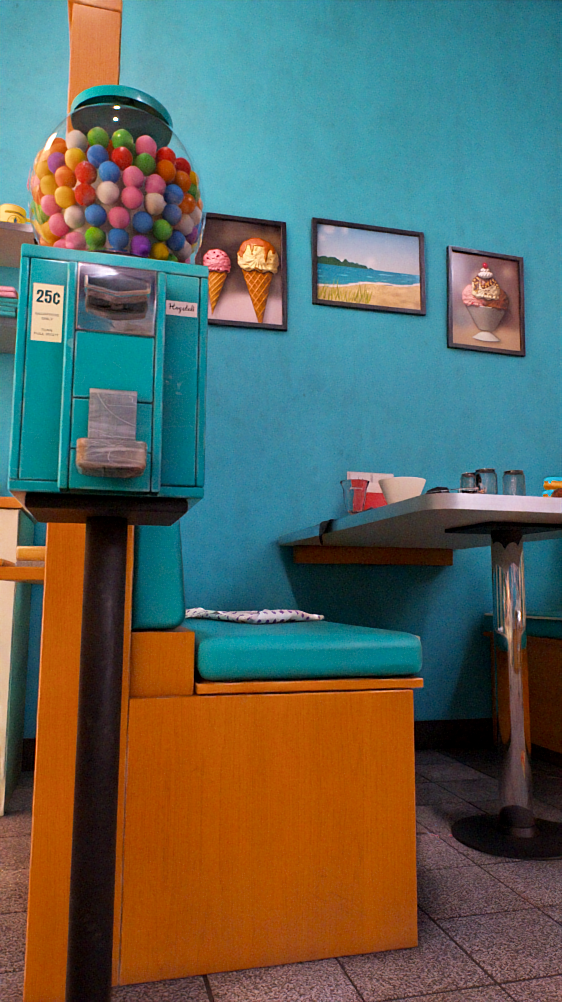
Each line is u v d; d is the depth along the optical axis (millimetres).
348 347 2665
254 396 2546
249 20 2728
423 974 1047
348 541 2278
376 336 2701
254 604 2452
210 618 1694
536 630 2300
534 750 2428
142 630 1139
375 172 2788
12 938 1148
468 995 994
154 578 1121
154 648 1099
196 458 766
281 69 2738
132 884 1030
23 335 734
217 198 2603
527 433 2819
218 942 1051
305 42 2780
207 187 2599
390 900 1124
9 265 2367
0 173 2411
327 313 2660
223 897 1060
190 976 1036
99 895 758
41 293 744
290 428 2566
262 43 2730
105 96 887
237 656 1113
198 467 765
